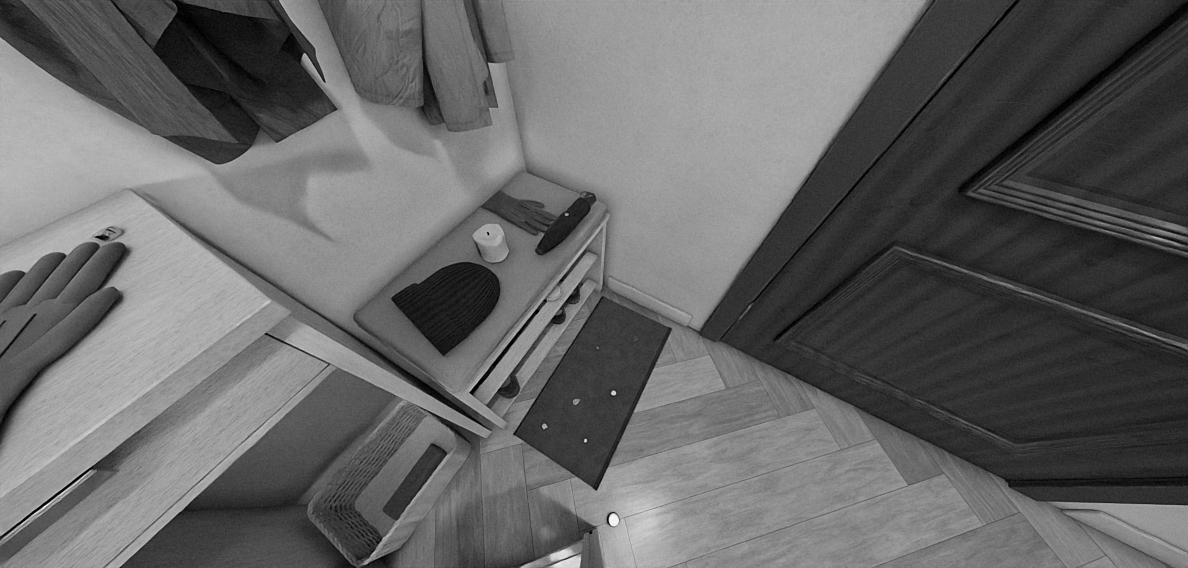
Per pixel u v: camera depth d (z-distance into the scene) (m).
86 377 0.243
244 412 0.326
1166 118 0.351
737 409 1.017
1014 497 0.884
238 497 0.656
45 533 0.240
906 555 0.813
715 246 0.831
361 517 0.847
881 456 0.941
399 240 0.720
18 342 0.246
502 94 0.793
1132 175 0.391
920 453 0.946
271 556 0.605
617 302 1.246
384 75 0.475
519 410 1.016
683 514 0.862
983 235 0.516
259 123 0.407
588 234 0.860
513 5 0.645
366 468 0.862
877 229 0.594
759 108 0.550
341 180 0.562
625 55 0.602
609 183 0.866
